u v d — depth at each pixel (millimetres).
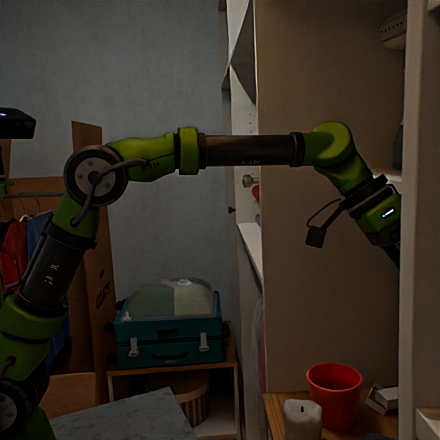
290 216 938
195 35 2299
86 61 2292
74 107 2327
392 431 859
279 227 941
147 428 835
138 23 2275
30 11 2240
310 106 901
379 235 541
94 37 2275
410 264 255
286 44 878
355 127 914
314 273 962
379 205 543
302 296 970
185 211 2451
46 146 2352
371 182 557
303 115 904
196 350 2036
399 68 899
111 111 2340
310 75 891
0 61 2271
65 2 2241
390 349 1002
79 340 2506
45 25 2254
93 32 2271
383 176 569
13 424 544
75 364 2529
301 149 567
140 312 2045
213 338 2031
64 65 2290
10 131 914
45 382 603
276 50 879
